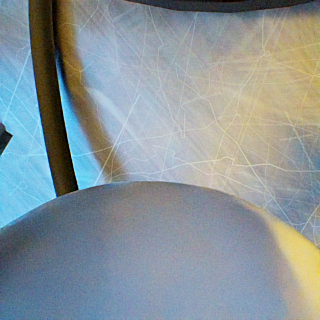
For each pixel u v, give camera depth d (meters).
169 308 0.066
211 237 0.077
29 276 0.070
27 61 0.211
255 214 0.087
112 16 0.194
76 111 0.206
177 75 0.188
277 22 0.172
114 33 0.195
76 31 0.200
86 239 0.075
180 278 0.070
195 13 0.182
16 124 0.218
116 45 0.195
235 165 0.185
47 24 0.199
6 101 0.218
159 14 0.187
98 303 0.066
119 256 0.072
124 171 0.203
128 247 0.073
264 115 0.179
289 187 0.179
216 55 0.181
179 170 0.194
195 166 0.191
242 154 0.184
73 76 0.204
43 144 0.215
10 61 0.214
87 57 0.200
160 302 0.067
